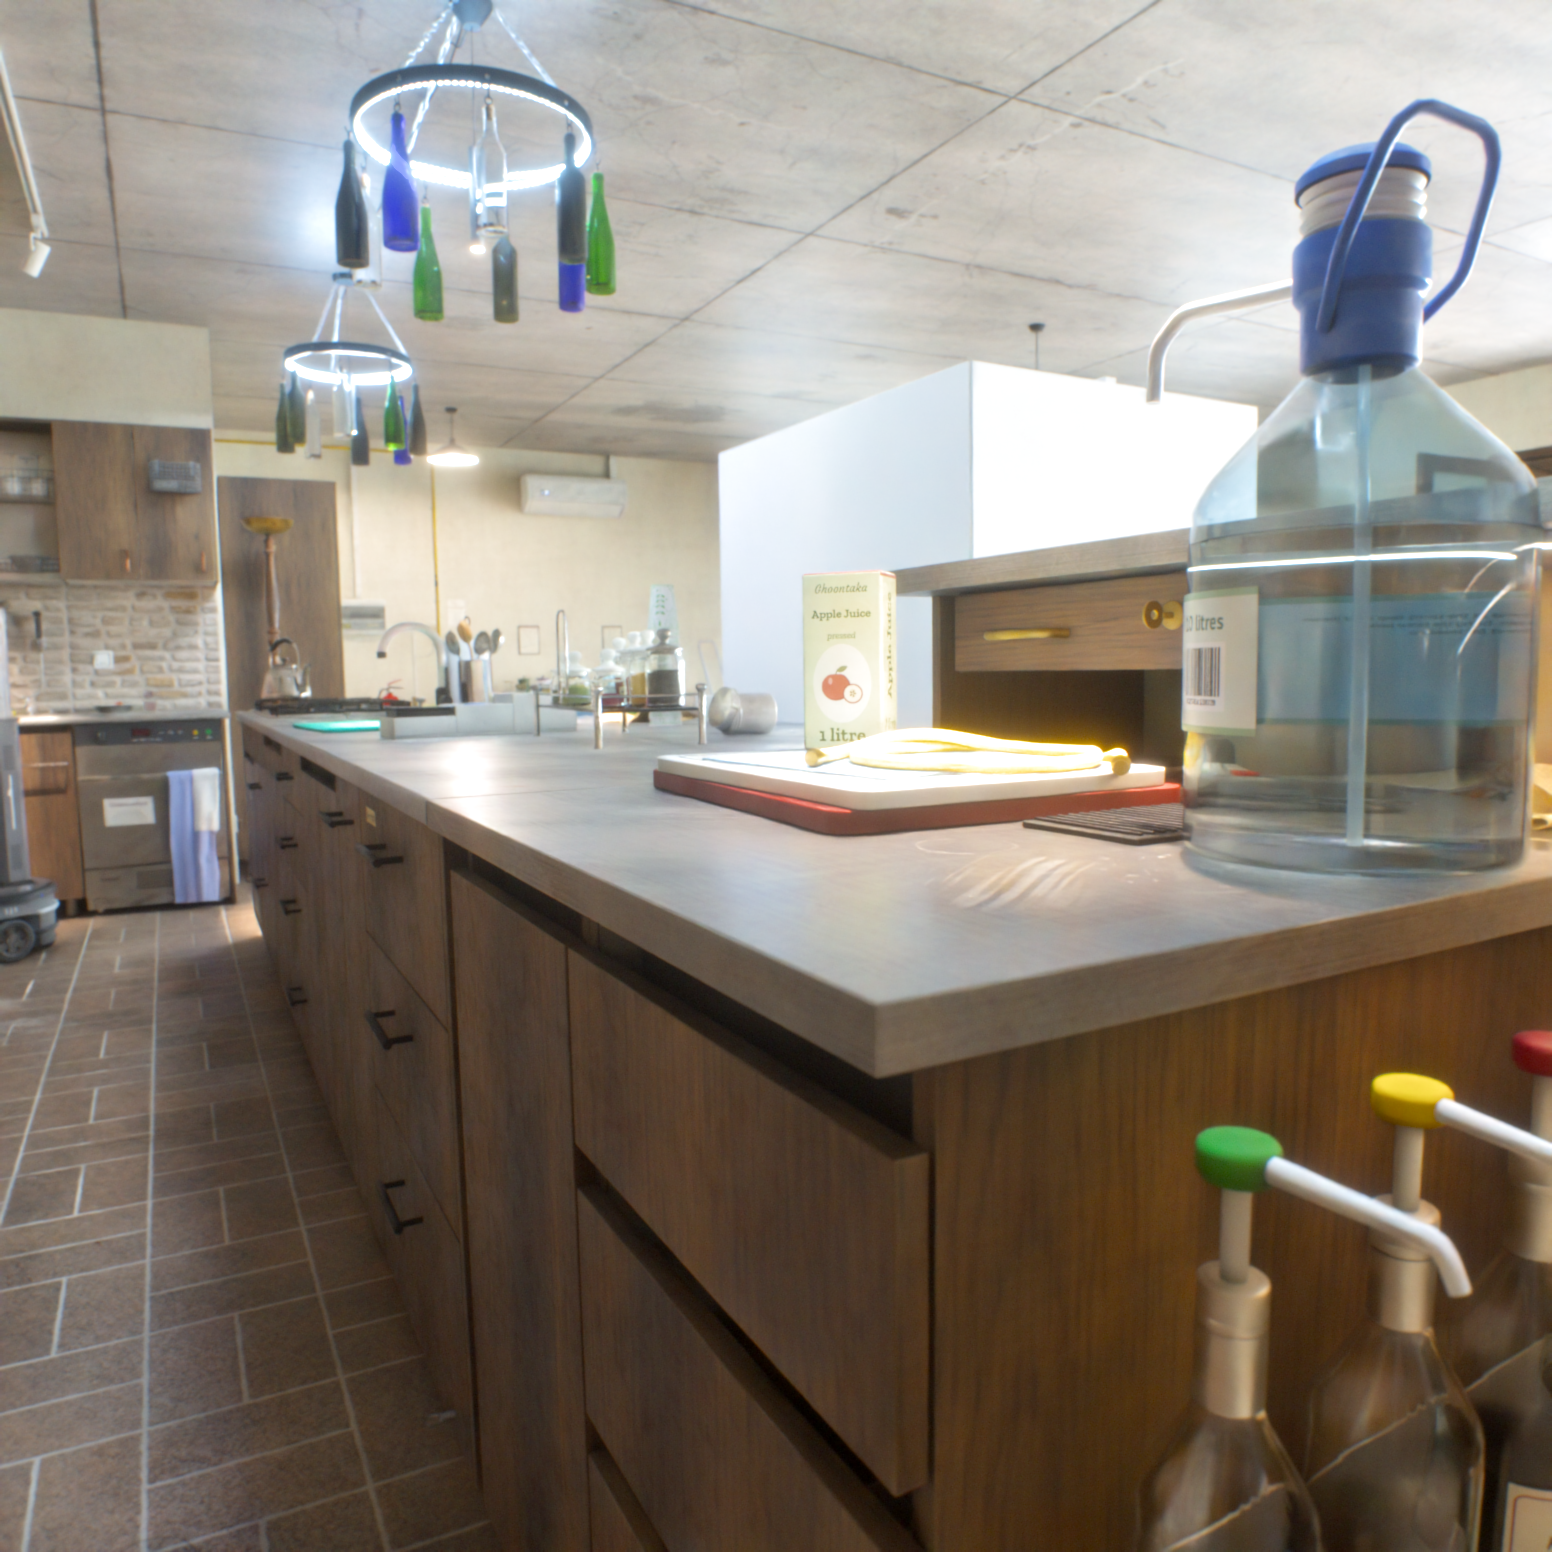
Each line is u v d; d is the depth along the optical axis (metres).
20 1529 1.365
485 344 5.994
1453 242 4.649
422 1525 1.381
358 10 2.909
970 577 1.273
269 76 3.222
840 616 1.236
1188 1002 0.524
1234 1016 0.562
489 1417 1.214
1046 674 1.533
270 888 3.643
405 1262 1.657
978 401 2.557
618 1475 0.868
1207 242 4.666
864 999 0.448
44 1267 2.002
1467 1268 0.686
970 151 3.816
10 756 4.336
